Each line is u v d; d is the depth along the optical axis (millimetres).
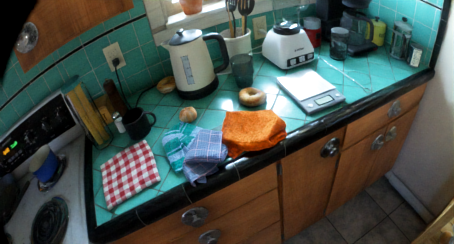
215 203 724
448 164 1079
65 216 582
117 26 713
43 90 655
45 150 680
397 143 1272
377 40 1059
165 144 688
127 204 592
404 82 859
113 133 793
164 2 835
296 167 829
